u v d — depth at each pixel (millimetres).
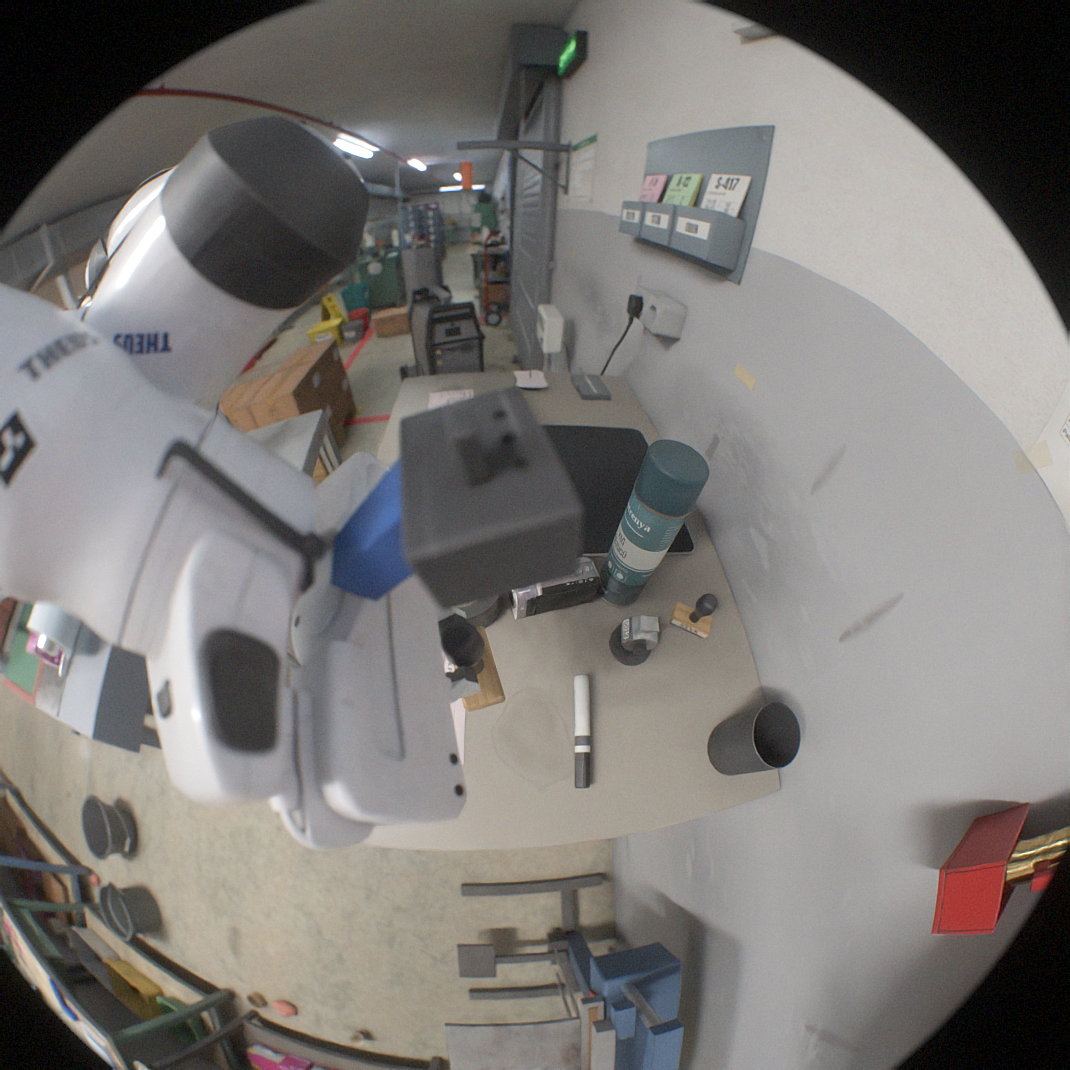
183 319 63
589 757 366
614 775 367
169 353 69
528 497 87
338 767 101
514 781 366
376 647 146
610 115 339
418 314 1682
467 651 207
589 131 486
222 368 97
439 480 96
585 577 432
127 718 540
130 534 53
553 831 336
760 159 131
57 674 447
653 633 400
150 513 56
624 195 514
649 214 390
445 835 332
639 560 383
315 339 3116
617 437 674
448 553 86
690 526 559
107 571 50
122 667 556
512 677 430
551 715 406
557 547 94
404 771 124
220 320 74
